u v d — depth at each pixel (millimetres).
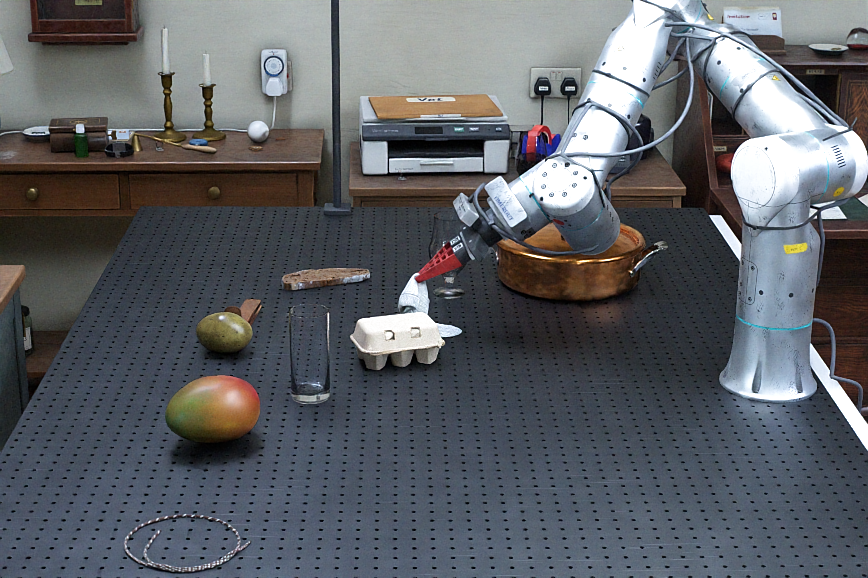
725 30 2508
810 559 1941
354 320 2754
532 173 2610
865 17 4279
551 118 4346
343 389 2453
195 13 4204
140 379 2485
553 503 2084
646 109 4347
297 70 4270
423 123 3969
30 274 4446
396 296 2878
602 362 2572
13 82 4250
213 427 2199
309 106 4307
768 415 2369
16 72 4241
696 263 3083
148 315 2769
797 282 2368
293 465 2189
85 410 2365
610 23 4259
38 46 4218
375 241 3203
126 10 4064
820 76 4251
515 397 2429
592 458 2219
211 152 4013
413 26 4240
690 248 3177
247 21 4218
